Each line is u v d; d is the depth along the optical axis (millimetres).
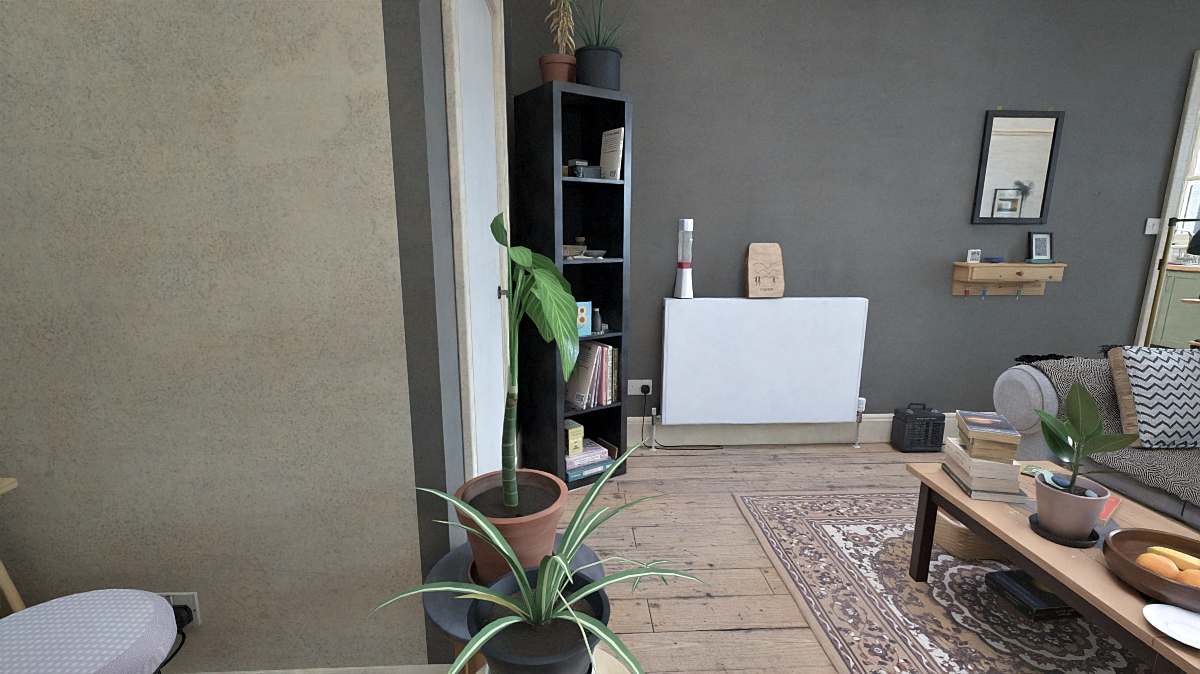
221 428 1192
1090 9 2780
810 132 2834
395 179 1105
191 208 1097
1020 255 3025
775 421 3035
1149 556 1227
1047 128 2879
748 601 1827
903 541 2169
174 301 1132
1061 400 2085
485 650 765
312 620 1298
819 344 2957
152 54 1037
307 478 1225
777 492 2568
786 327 2928
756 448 3102
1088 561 1356
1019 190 2938
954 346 3115
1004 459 1639
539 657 752
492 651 763
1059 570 1320
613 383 2663
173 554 1246
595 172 2447
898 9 2734
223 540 1245
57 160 1066
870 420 3161
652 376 3061
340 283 1141
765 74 2765
